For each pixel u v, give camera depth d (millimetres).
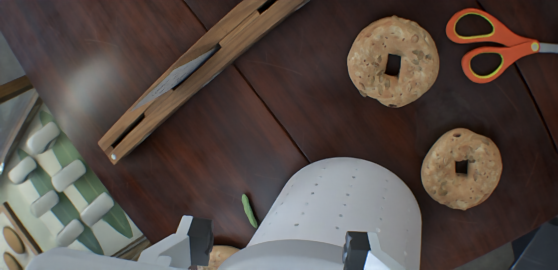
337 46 428
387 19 380
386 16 399
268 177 520
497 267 1627
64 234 807
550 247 575
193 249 185
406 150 450
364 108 446
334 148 476
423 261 500
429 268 501
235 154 522
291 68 454
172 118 531
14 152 847
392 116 439
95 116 575
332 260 297
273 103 478
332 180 429
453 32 376
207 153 535
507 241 451
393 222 385
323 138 476
